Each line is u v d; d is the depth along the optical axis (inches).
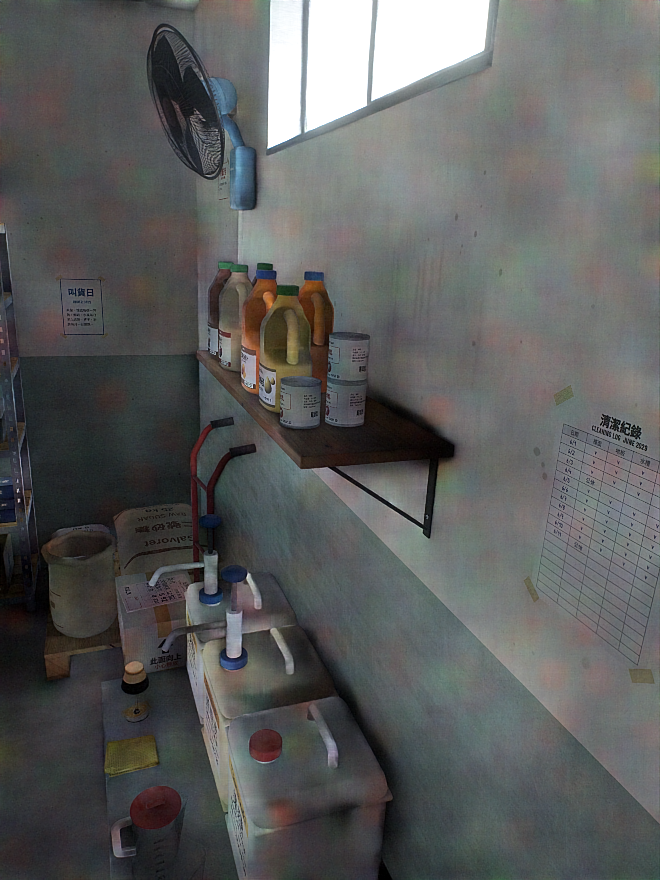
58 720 96.71
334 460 39.76
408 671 51.66
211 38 106.02
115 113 119.23
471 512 41.46
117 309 129.76
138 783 67.34
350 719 58.68
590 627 31.92
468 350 40.59
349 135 55.84
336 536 65.34
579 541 32.26
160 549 118.85
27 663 109.04
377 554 55.96
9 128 114.11
